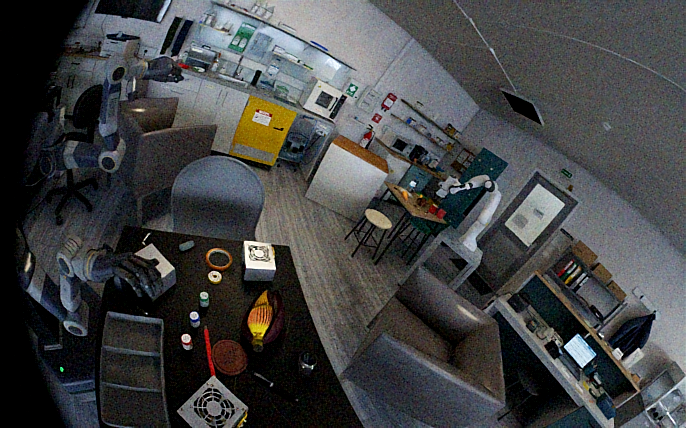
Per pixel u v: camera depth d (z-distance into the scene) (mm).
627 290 2523
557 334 1758
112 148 244
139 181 705
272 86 2001
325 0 1791
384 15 2304
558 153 3423
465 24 1680
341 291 1851
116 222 697
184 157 1024
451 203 4091
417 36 2613
